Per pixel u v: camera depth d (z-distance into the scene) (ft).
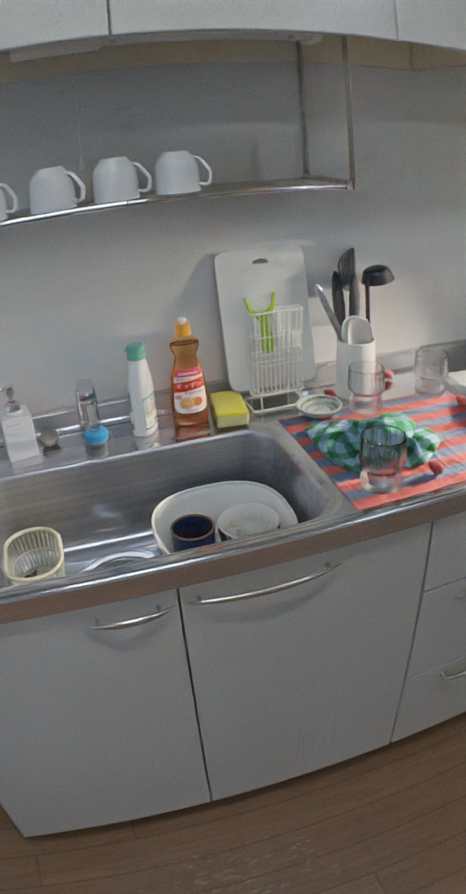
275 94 3.688
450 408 4.185
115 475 3.980
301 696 3.707
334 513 3.191
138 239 3.915
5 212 3.047
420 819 3.927
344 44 2.954
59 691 3.128
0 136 3.344
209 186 3.598
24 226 3.659
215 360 4.458
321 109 3.812
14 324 3.927
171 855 3.869
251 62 3.541
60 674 3.073
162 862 3.813
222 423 4.132
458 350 4.954
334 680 3.728
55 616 2.894
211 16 2.336
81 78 3.316
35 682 3.054
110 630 3.025
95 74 3.328
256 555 3.000
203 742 3.664
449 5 2.533
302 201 4.094
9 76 3.144
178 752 3.646
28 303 3.893
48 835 4.013
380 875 3.543
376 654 3.732
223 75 3.542
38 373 4.125
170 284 4.116
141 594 2.912
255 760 3.923
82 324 4.066
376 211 4.270
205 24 2.349
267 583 3.171
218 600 3.037
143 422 4.057
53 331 4.028
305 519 3.689
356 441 3.693
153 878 3.685
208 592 3.086
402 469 3.516
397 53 3.688
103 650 3.074
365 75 3.759
